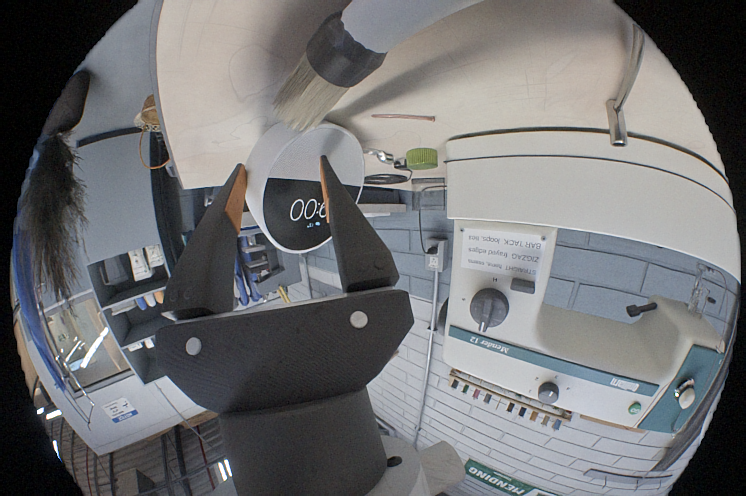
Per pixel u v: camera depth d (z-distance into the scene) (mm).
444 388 877
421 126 138
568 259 418
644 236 68
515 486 662
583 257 385
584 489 352
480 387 679
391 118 124
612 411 105
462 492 1015
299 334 55
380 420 1428
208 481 1190
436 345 842
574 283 419
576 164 93
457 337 234
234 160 165
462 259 206
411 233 776
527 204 130
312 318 58
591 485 329
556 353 154
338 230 82
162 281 1063
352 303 63
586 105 56
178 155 108
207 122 82
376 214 687
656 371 72
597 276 365
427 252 631
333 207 90
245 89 65
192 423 1464
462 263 207
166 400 1163
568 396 145
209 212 75
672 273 187
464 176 158
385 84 80
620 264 310
